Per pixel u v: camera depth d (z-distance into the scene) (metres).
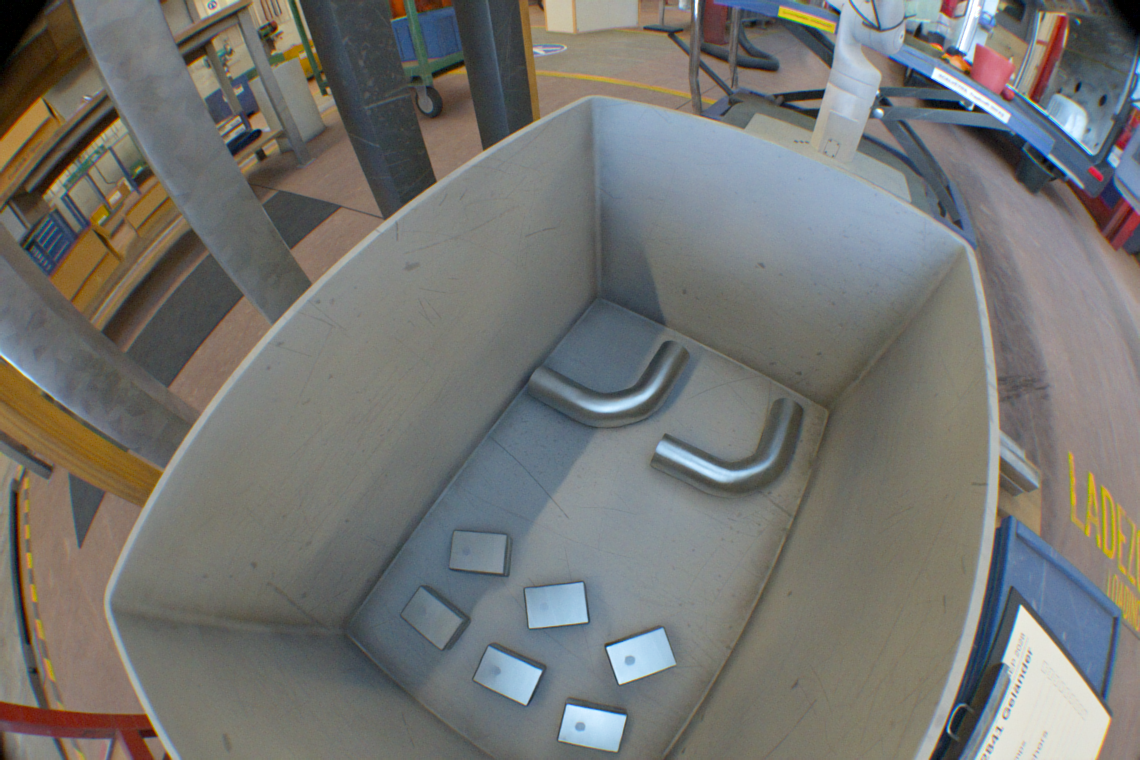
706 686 0.348
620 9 2.263
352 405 0.275
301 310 0.199
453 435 0.427
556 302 0.488
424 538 0.437
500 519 0.446
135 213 0.852
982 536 0.118
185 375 0.796
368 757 0.200
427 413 0.367
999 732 0.113
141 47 0.070
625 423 0.474
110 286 0.794
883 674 0.135
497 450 0.486
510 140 0.276
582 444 0.485
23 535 0.505
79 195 1.902
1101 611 0.128
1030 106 1.053
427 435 0.383
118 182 2.445
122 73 0.070
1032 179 1.313
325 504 0.288
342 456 0.286
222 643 0.189
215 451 0.176
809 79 1.799
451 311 0.328
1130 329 0.798
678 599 0.395
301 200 1.154
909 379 0.271
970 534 0.127
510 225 0.335
